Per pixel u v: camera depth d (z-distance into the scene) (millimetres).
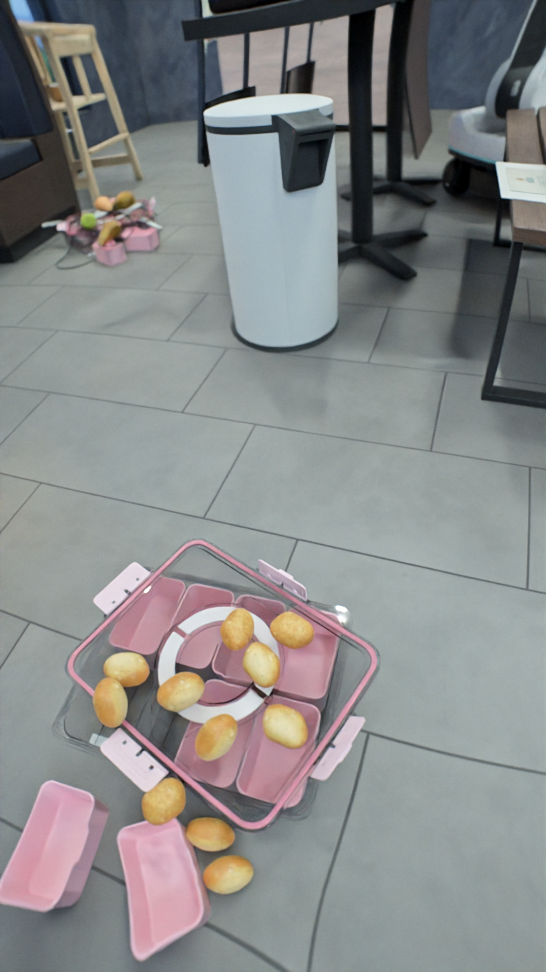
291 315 1349
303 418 1219
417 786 664
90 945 571
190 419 1257
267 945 552
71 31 2351
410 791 660
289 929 559
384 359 1356
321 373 1339
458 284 1610
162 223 2263
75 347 1555
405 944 544
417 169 2570
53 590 942
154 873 609
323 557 937
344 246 1766
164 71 4078
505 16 3520
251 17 1102
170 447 1191
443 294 1571
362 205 1665
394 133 2086
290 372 1356
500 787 646
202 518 1030
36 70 1998
